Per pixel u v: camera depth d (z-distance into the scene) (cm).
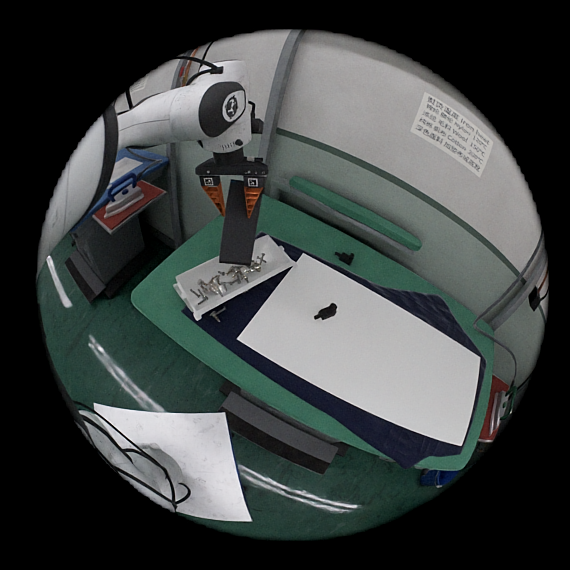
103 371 123.9
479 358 78.9
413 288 93.5
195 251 82.9
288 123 88.4
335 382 65.5
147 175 112.8
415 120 64.5
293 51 56.9
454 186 73.2
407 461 52.6
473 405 65.6
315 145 90.7
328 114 78.8
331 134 84.4
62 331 125.0
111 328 143.6
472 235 80.6
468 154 61.1
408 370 71.3
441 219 84.8
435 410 63.7
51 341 113.2
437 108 55.7
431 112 58.5
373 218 92.6
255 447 123.5
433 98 53.3
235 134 35.5
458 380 71.5
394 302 86.8
